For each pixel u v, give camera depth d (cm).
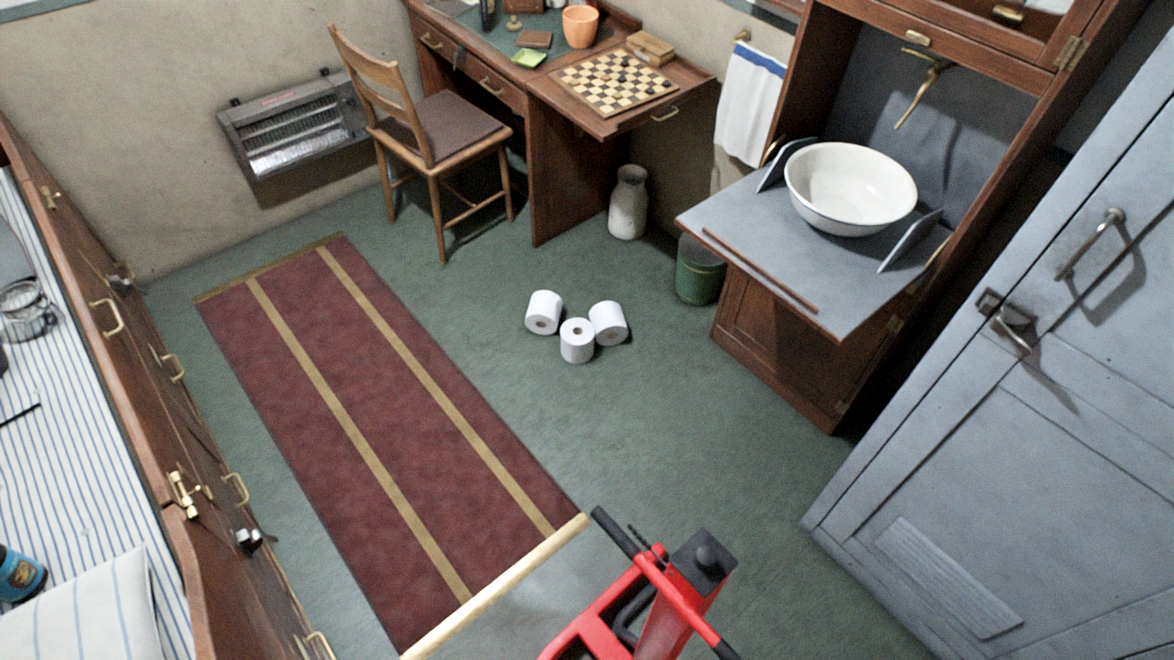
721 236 151.3
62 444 129.4
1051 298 96.9
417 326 232.3
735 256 146.7
